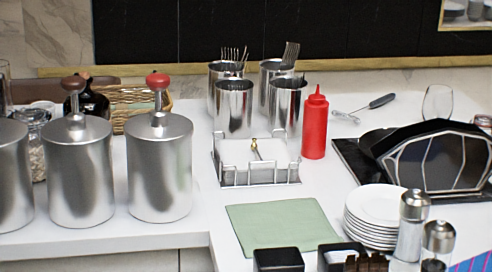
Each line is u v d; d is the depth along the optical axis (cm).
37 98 220.9
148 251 146.9
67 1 447.0
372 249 140.4
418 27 496.8
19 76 473.8
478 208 156.3
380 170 158.0
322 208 154.0
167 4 459.0
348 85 479.5
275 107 183.3
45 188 157.8
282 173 162.6
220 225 146.5
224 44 476.8
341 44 491.7
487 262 137.1
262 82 195.5
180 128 142.9
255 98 209.8
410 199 126.7
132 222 146.4
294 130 185.2
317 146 173.6
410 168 153.1
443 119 155.5
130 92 196.1
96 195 141.9
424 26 497.3
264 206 152.9
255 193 158.9
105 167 141.6
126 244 142.7
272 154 168.2
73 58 462.5
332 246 132.5
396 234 137.0
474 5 510.4
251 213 150.3
